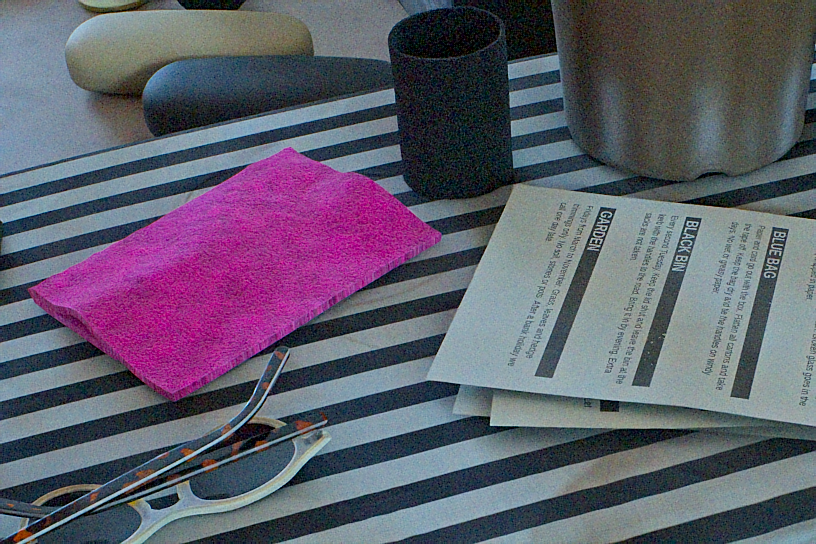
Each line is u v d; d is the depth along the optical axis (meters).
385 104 0.898
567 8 0.797
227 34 1.011
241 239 0.780
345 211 0.799
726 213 0.793
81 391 0.720
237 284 0.761
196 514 0.660
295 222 0.796
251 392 0.716
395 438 0.693
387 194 0.806
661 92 0.795
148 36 1.014
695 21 0.766
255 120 0.889
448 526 0.654
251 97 0.955
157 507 0.664
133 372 0.723
